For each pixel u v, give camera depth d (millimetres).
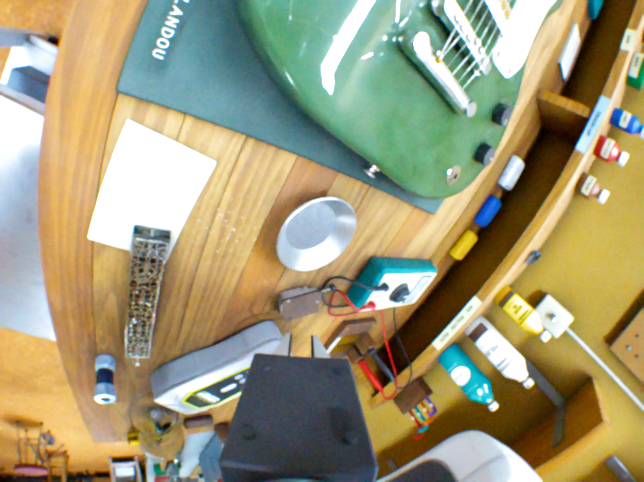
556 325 356
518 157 439
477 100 215
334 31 128
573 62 349
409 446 542
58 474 1946
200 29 127
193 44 131
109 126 138
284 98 181
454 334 409
